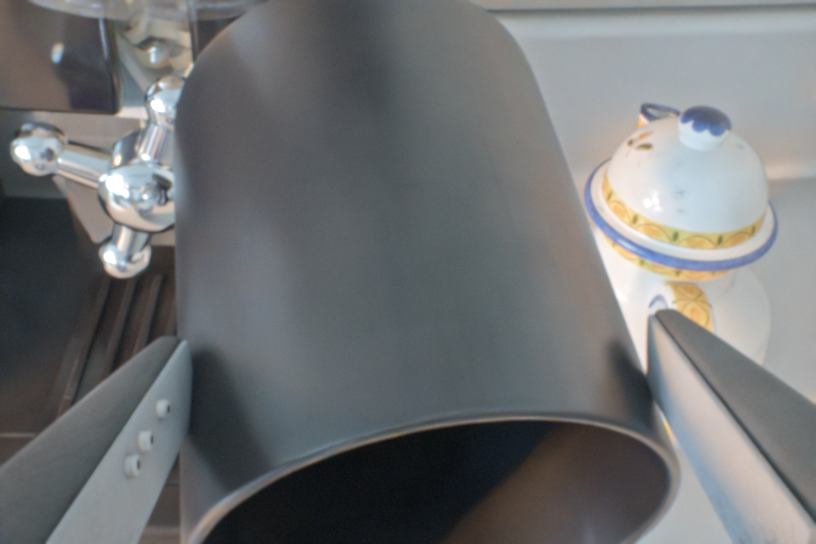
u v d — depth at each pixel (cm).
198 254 16.6
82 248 44.8
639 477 17.3
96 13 27.5
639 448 17.2
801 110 56.4
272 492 19.2
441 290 14.0
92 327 41.6
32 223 47.0
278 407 13.5
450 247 14.6
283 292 14.6
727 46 52.6
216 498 13.7
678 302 34.0
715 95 54.7
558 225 16.1
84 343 40.9
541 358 13.7
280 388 13.7
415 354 13.3
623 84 53.1
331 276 14.4
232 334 14.8
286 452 13.1
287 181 15.8
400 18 17.9
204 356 15.3
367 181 15.3
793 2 53.8
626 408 14.1
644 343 36.9
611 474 18.2
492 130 16.7
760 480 10.5
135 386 13.6
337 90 16.7
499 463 20.4
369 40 17.4
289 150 16.2
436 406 12.8
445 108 16.6
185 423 15.0
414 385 13.0
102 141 40.9
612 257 37.2
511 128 17.1
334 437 12.8
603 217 36.0
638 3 52.2
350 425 12.9
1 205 47.8
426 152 15.8
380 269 14.3
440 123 16.3
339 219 15.0
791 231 54.9
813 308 50.2
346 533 19.7
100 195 27.7
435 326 13.6
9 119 48.4
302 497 19.7
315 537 19.3
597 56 51.6
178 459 37.1
